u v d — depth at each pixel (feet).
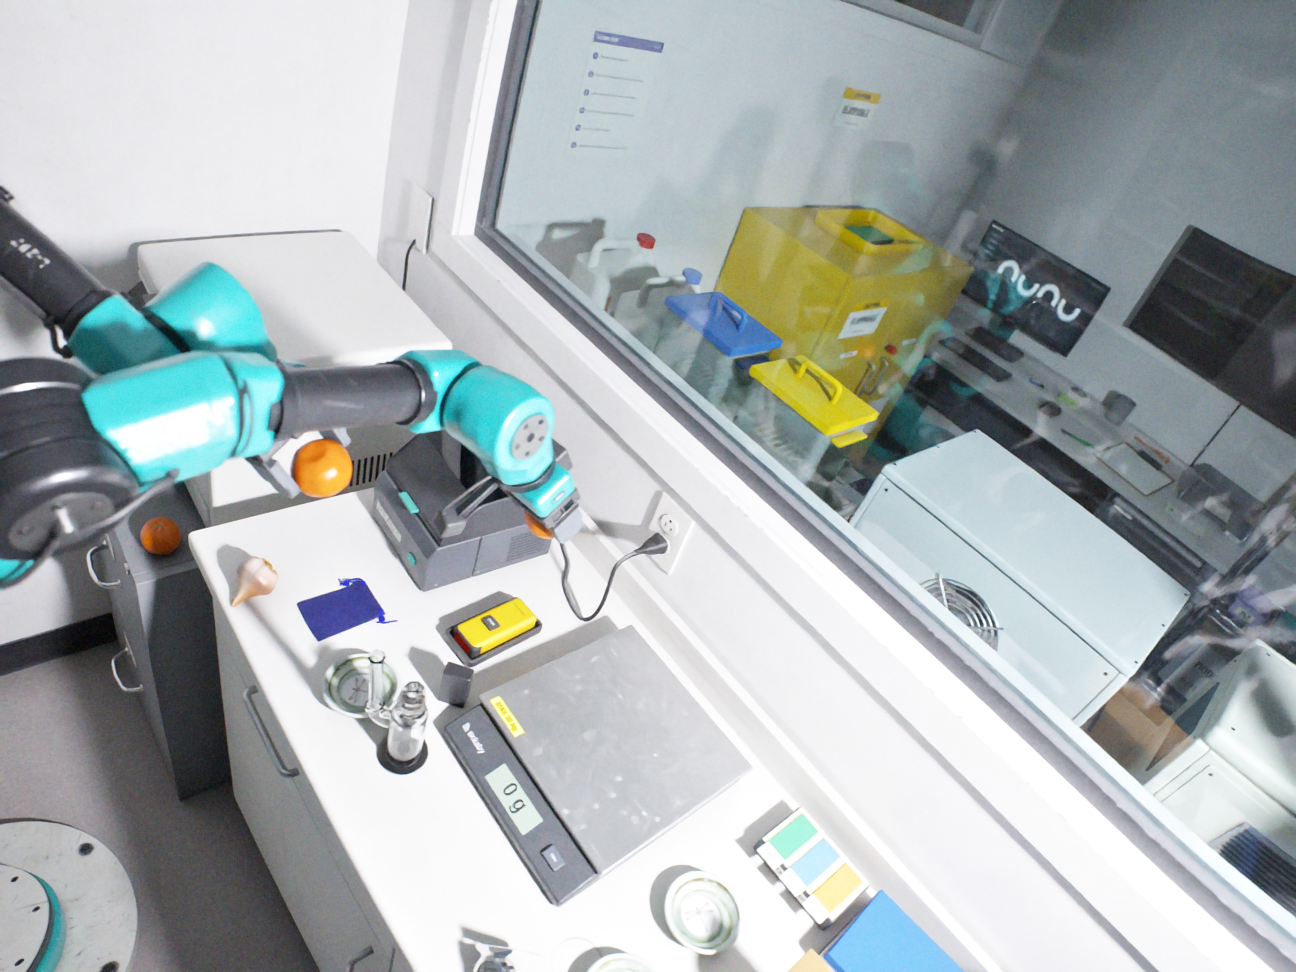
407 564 3.824
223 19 3.926
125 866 4.909
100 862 4.753
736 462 3.539
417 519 3.719
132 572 4.004
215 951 4.710
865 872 3.273
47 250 2.072
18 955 4.121
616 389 3.860
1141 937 2.460
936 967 2.903
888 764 3.169
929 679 2.931
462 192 4.496
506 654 3.647
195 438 1.771
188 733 4.959
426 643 3.564
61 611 5.611
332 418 2.129
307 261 4.615
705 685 3.773
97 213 4.132
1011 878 2.841
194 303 2.162
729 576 3.605
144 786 5.342
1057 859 2.638
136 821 5.144
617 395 3.841
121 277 4.447
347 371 2.183
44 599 5.447
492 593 3.904
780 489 3.430
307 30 4.239
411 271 5.188
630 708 3.431
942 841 3.049
